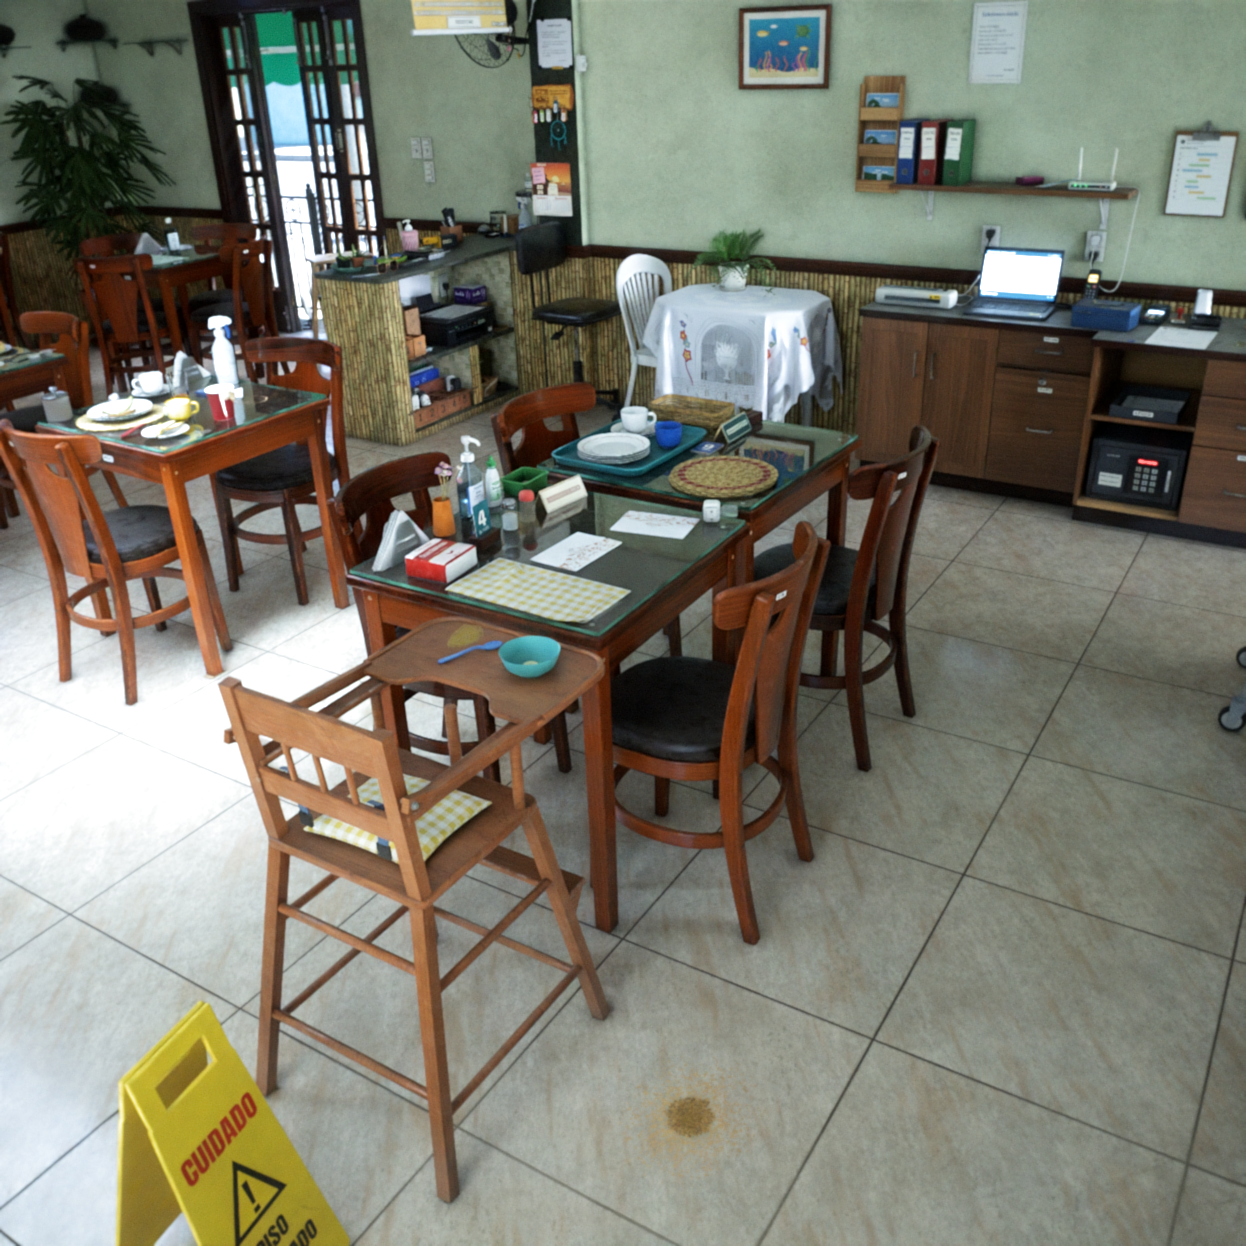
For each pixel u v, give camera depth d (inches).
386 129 279.75
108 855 117.78
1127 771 124.75
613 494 121.31
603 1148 84.67
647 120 223.34
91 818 123.62
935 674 144.91
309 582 176.39
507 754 132.13
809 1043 92.85
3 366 178.54
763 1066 90.94
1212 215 178.92
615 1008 96.99
